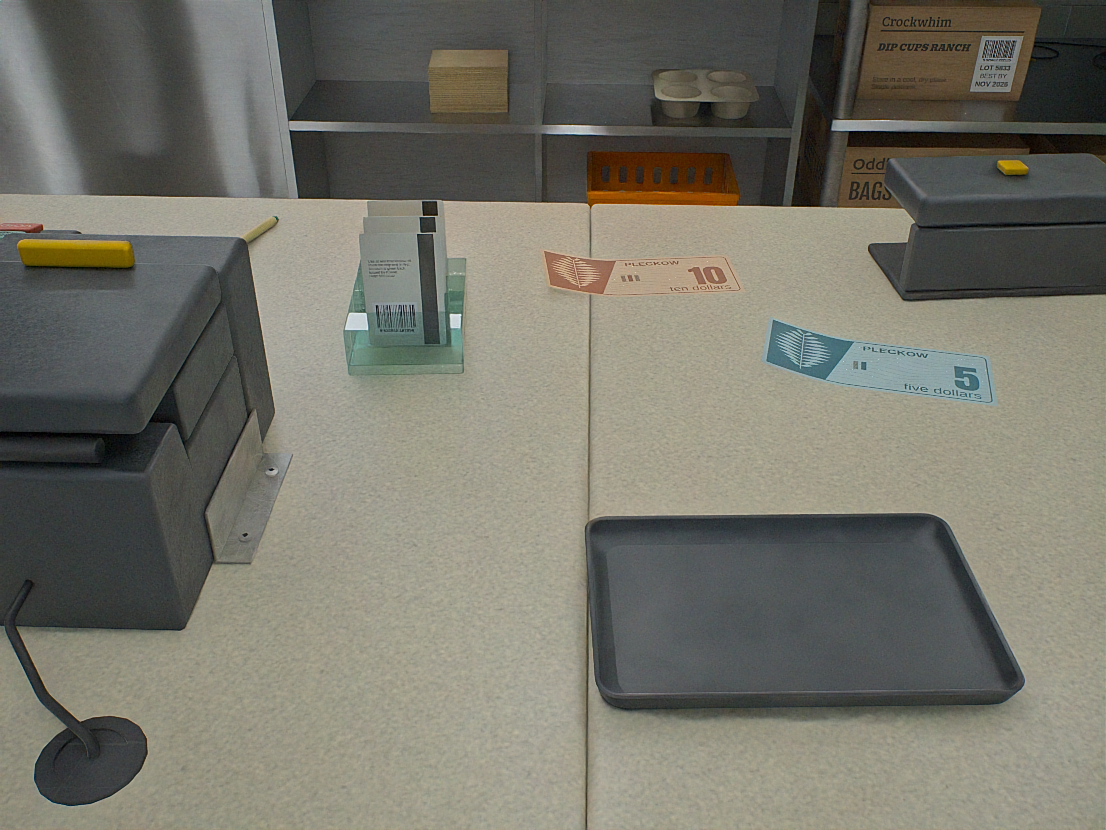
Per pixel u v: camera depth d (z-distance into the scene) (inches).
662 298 33.38
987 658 20.92
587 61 96.57
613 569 23.06
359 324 31.99
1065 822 18.19
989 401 28.66
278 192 92.63
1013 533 24.30
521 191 103.60
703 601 22.27
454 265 35.19
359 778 18.87
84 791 18.54
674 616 21.91
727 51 95.68
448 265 35.19
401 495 25.36
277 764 19.11
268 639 21.58
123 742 19.46
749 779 18.88
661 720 19.94
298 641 21.53
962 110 93.13
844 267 35.15
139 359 19.89
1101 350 30.89
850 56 88.46
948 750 19.40
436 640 21.57
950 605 22.19
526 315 32.47
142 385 19.40
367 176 103.28
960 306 33.01
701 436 27.35
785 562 23.25
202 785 18.75
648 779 18.87
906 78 94.30
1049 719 19.98
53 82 87.98
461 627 21.86
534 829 18.05
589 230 37.67
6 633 20.33
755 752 19.35
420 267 29.07
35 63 87.16
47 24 85.41
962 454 26.75
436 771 19.00
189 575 21.87
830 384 29.37
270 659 21.14
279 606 22.34
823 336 31.29
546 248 36.25
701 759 19.22
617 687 20.35
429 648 21.39
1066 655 21.29
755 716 20.02
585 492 25.57
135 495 19.86
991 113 92.52
